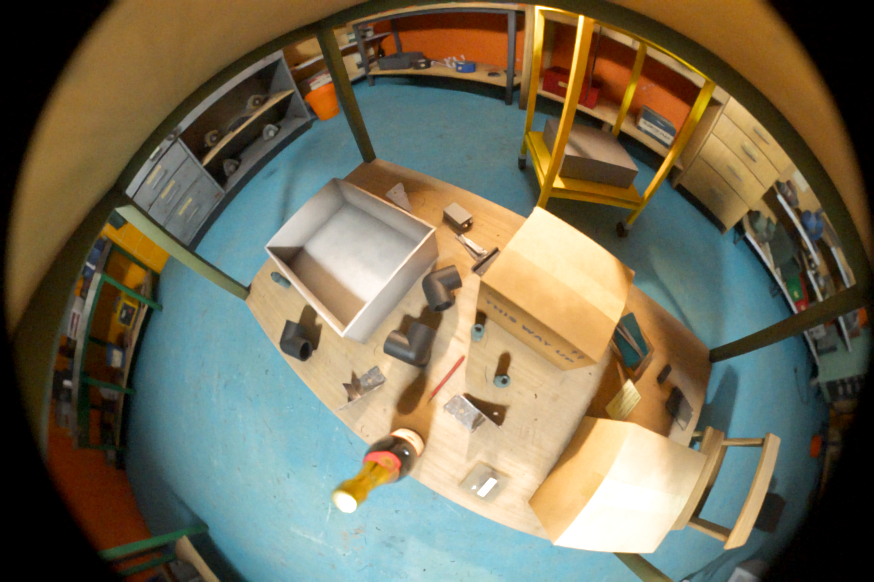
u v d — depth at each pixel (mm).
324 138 1346
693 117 251
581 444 367
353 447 617
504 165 1032
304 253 689
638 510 173
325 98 1303
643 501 180
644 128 888
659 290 714
